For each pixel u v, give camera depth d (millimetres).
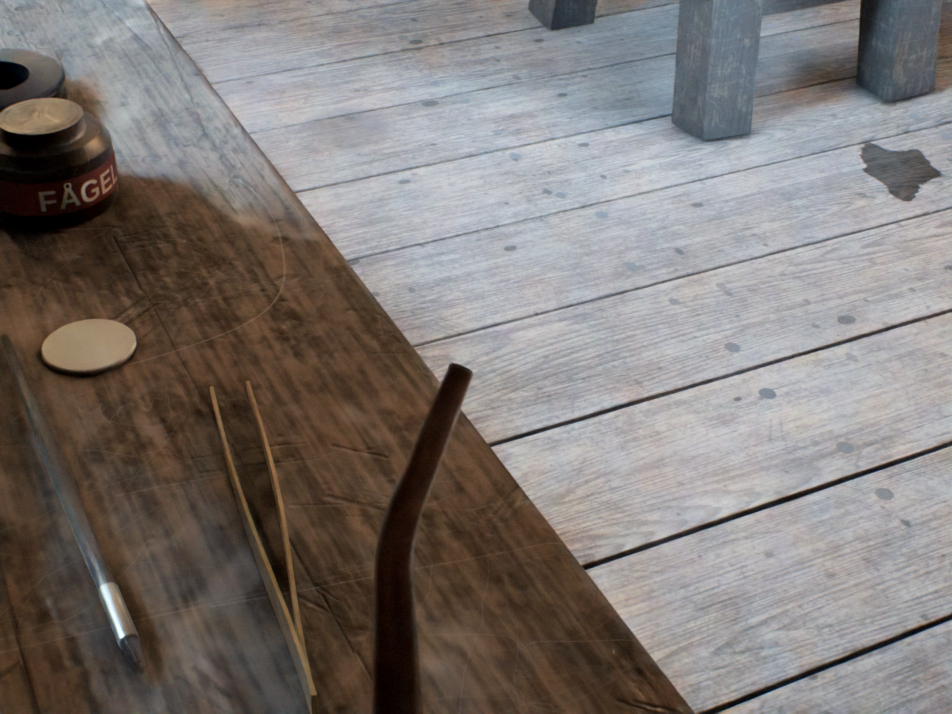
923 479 1535
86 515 351
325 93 2318
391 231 1954
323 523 356
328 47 2473
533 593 337
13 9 632
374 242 1929
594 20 2599
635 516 1477
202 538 350
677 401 1643
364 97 2308
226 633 324
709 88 2148
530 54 2465
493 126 2229
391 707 189
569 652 322
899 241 1956
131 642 316
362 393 401
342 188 2053
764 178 2102
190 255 461
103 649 320
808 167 2133
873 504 1500
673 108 2240
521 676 315
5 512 357
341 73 2385
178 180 503
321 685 312
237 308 436
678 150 2173
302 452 379
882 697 1281
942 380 1688
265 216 483
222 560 344
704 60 2137
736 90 2172
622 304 1811
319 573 341
